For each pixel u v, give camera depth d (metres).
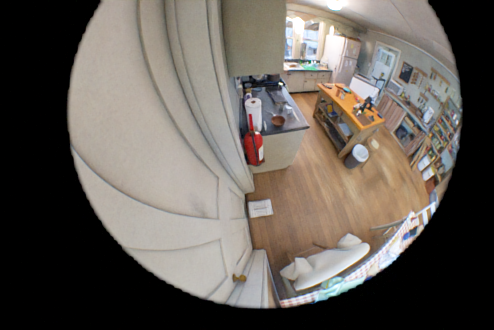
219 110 0.412
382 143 1.695
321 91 2.013
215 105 0.395
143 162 0.132
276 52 0.572
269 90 1.522
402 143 1.489
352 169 1.419
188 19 0.203
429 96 0.739
